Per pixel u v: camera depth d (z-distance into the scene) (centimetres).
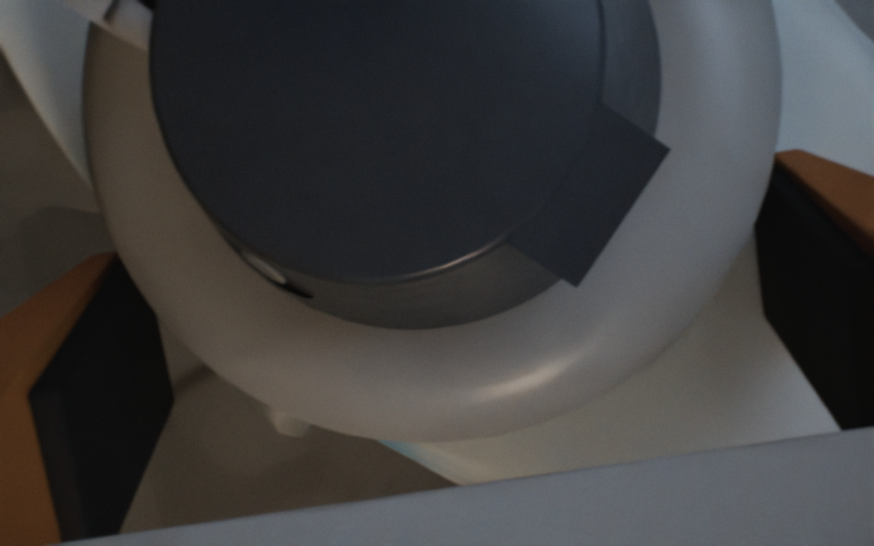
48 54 14.3
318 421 11.7
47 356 10.6
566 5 9.6
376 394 11.4
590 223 9.8
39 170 22.0
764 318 13.3
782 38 13.4
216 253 11.5
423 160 9.7
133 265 11.9
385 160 9.7
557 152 9.7
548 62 9.6
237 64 9.8
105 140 11.8
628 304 11.1
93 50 11.9
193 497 21.6
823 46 13.4
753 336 13.4
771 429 13.3
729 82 11.1
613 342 11.2
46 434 10.1
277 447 21.4
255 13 9.8
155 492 21.7
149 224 11.7
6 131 22.1
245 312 11.5
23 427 9.9
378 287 9.9
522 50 9.6
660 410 13.5
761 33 11.2
